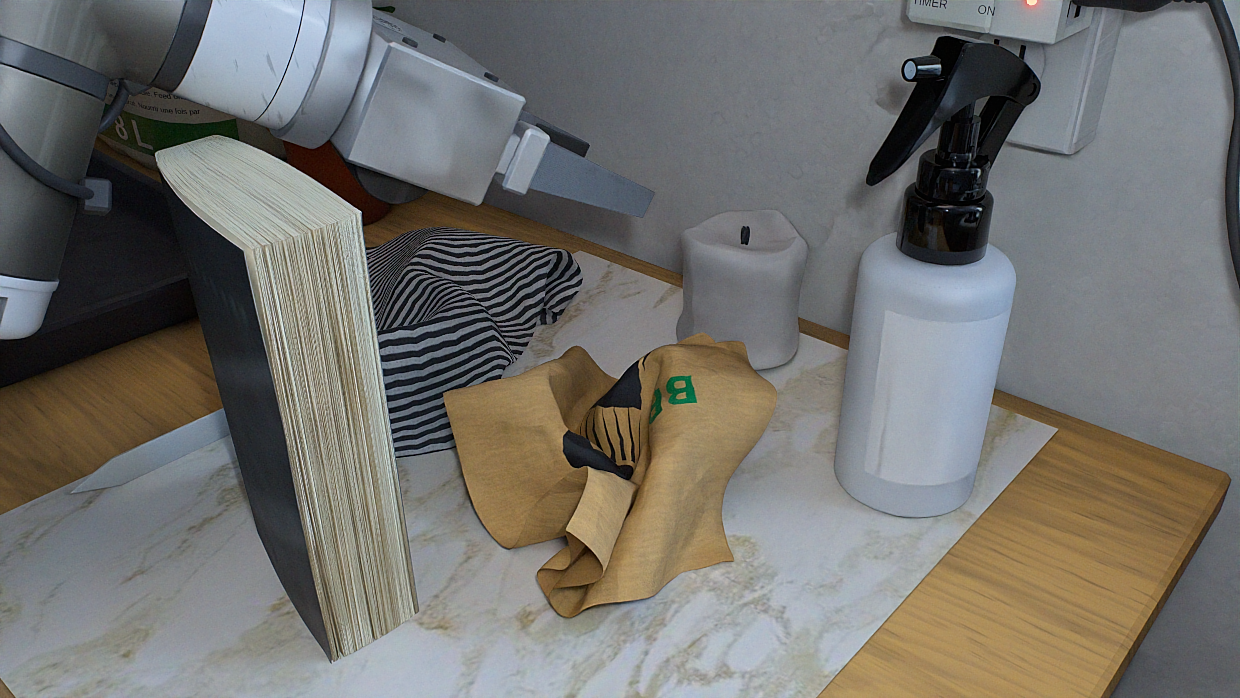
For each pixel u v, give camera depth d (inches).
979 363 16.98
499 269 25.74
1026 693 15.11
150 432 21.07
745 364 18.57
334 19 14.98
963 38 15.39
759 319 22.34
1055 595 16.87
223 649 15.89
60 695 15.12
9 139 12.72
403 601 16.17
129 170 30.53
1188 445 20.64
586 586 16.74
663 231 28.07
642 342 24.18
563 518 17.43
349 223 13.01
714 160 25.94
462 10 30.06
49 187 13.62
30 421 21.43
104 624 16.36
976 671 15.48
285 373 13.10
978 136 16.06
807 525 18.40
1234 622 21.42
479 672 15.47
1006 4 16.71
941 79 15.32
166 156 14.98
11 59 12.91
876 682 15.30
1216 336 19.48
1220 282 19.06
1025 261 21.45
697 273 22.26
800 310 25.94
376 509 15.05
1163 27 18.08
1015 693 15.11
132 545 18.00
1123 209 19.72
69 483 19.59
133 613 16.57
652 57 26.00
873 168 15.70
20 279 13.57
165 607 16.68
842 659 15.66
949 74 15.30
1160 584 17.13
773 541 18.03
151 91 31.78
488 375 21.14
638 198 18.32
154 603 16.76
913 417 17.43
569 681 15.31
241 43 14.39
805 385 22.50
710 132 25.68
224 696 15.09
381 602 15.80
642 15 25.70
